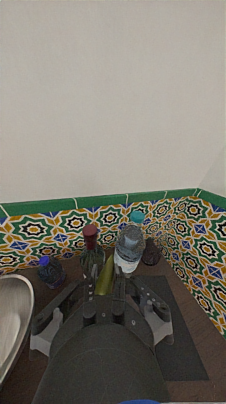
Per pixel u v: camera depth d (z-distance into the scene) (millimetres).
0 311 268
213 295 451
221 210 394
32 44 148
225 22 194
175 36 185
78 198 305
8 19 133
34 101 179
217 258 422
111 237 488
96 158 266
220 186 396
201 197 451
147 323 77
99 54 171
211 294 459
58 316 88
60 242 399
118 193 356
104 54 173
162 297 316
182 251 584
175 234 620
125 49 176
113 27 160
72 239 411
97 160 270
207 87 248
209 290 465
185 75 222
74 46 159
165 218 538
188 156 355
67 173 266
